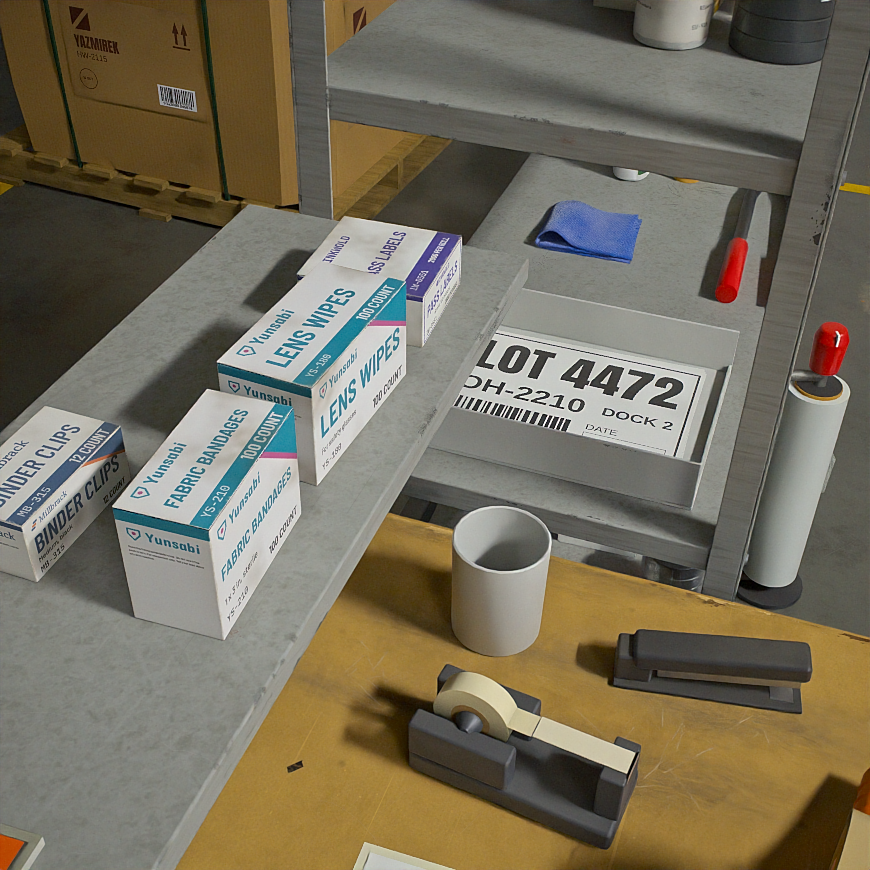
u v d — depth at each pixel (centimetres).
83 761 51.7
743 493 105.6
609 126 90.8
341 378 66.0
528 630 95.2
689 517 114.8
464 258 88.1
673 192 171.5
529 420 125.7
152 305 82.0
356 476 67.6
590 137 91.1
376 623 98.9
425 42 105.0
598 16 111.5
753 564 229.5
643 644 92.4
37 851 47.9
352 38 105.4
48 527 60.1
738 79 99.2
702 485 118.7
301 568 61.5
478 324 80.8
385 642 97.2
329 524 64.3
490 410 127.0
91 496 63.4
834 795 86.2
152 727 53.2
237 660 56.5
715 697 92.6
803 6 98.7
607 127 90.6
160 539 54.3
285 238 90.1
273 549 61.7
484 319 81.3
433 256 80.1
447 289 81.7
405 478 69.8
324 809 84.4
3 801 50.0
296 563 61.8
